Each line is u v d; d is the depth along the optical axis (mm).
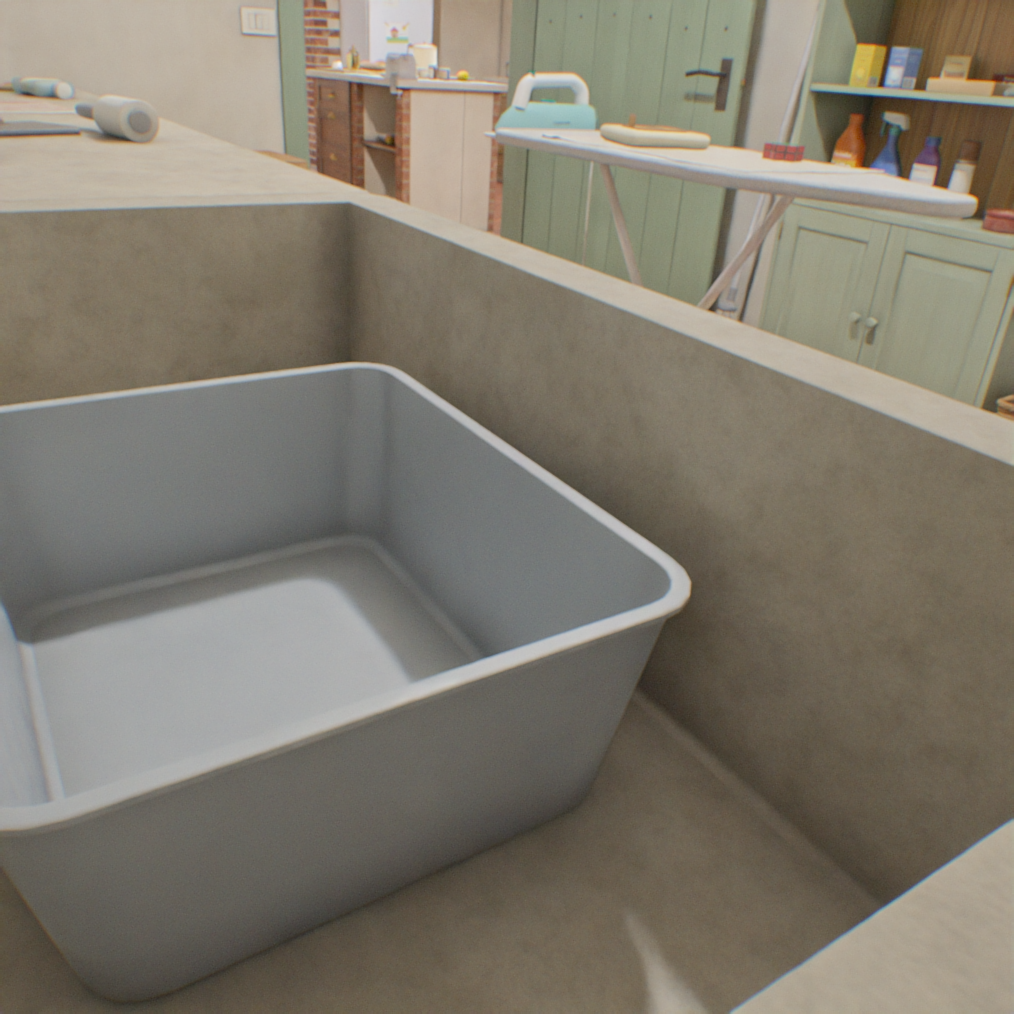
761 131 3259
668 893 414
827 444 389
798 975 131
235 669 537
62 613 578
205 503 620
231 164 976
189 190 787
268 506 647
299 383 632
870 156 2891
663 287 3321
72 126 1171
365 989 362
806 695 427
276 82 3034
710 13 2873
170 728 488
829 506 394
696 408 456
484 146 5507
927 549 356
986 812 354
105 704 502
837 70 2706
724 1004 365
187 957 343
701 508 467
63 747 469
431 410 595
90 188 766
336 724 304
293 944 378
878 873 408
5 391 698
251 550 649
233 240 747
